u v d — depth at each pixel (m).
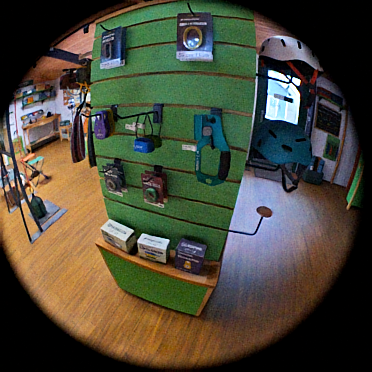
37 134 3.934
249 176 2.712
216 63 0.364
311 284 0.942
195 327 0.815
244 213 1.894
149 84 0.450
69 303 0.820
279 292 0.976
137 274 0.757
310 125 2.276
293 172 2.978
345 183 2.476
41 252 1.158
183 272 0.651
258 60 2.240
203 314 0.907
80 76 0.505
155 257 0.671
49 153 3.539
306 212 1.864
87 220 1.671
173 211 0.642
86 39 1.903
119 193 0.634
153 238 0.675
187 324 0.838
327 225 1.583
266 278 1.127
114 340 0.657
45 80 3.418
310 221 1.698
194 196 0.580
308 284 0.954
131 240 0.717
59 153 3.493
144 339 0.709
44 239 1.310
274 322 0.743
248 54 0.320
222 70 0.369
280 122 0.488
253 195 2.224
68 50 2.129
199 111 0.446
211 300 1.009
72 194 2.065
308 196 2.213
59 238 1.376
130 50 0.405
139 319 0.849
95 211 1.815
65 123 4.145
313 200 2.111
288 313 0.773
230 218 0.572
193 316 0.896
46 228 1.442
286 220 1.756
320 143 2.469
